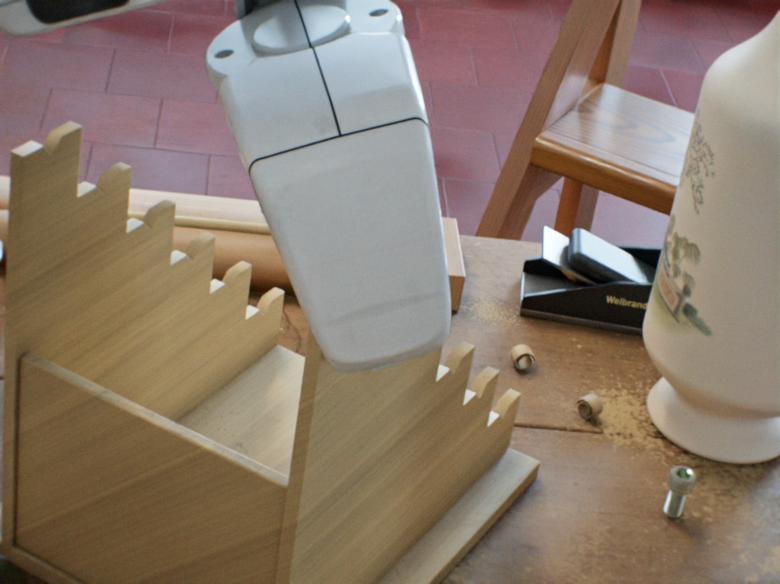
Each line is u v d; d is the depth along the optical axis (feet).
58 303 2.187
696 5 12.799
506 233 6.602
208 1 11.483
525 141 6.542
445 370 2.282
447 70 11.049
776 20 2.505
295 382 2.738
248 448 2.572
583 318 3.062
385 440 2.170
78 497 2.199
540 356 2.966
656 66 11.636
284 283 3.005
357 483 2.138
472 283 3.145
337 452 2.040
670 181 6.347
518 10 12.145
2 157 9.220
